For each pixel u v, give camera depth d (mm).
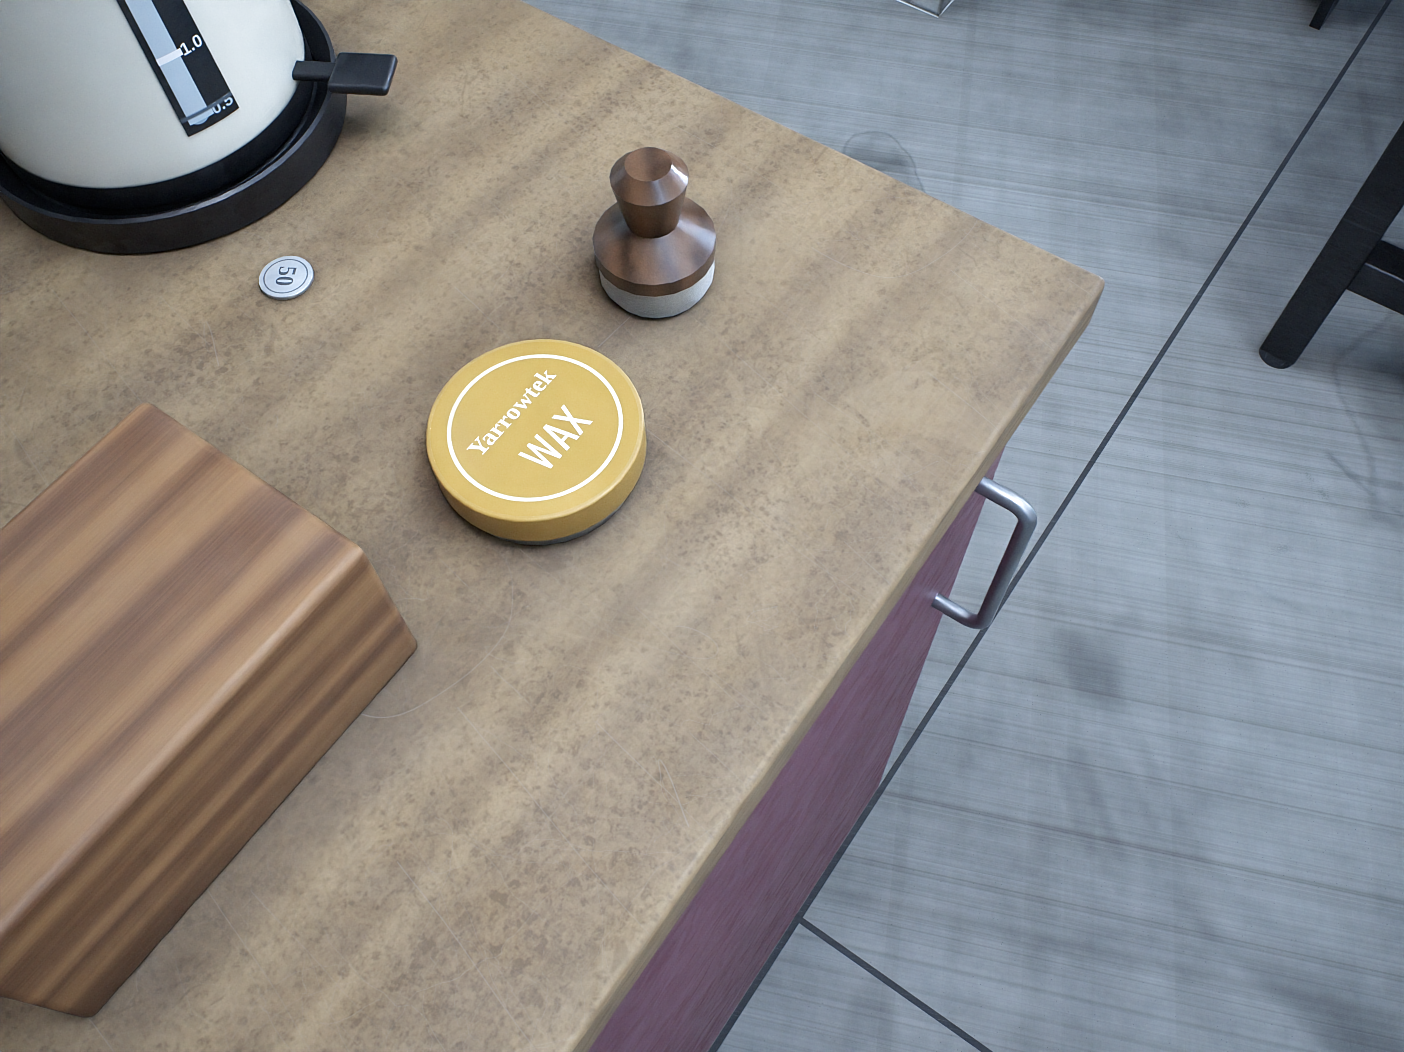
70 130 525
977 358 536
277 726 410
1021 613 1458
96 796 359
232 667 379
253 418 528
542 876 429
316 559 397
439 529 499
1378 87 1886
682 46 1962
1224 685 1408
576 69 633
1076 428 1587
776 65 1936
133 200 559
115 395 535
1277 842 1319
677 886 427
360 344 547
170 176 554
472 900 425
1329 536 1501
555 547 494
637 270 524
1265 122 1853
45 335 553
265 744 410
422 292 561
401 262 570
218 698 375
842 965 1265
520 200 588
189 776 380
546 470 479
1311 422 1584
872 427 520
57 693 376
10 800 359
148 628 386
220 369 541
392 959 416
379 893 427
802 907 1294
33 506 409
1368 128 1843
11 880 348
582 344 544
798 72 1927
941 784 1357
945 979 1256
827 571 486
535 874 429
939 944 1273
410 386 535
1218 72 1909
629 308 545
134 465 416
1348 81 1893
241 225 579
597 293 559
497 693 463
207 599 390
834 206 582
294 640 391
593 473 478
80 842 353
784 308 552
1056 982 1253
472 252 572
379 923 422
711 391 530
